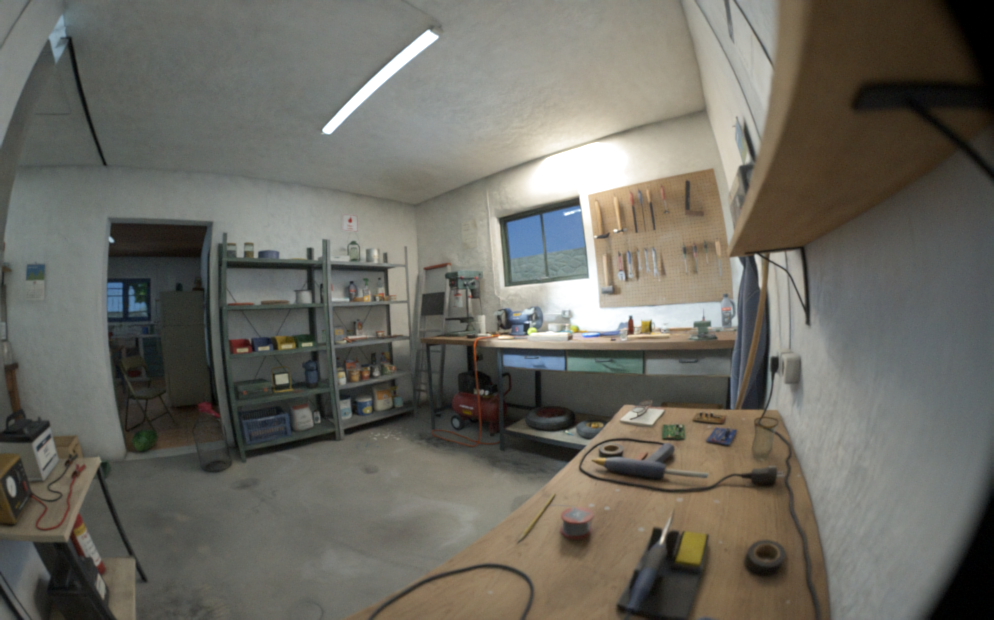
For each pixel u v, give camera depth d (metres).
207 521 1.221
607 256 2.323
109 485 1.194
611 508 0.458
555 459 2.073
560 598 0.280
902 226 0.091
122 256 4.547
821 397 0.313
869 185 0.102
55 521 0.277
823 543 0.151
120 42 0.701
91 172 1.511
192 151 1.900
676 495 0.436
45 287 1.240
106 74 0.826
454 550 1.224
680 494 0.435
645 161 2.065
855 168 0.091
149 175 1.916
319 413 2.936
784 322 0.622
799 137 0.089
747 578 0.188
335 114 1.878
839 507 0.151
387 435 2.790
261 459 2.137
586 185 2.442
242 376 2.467
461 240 3.461
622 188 2.200
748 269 0.922
